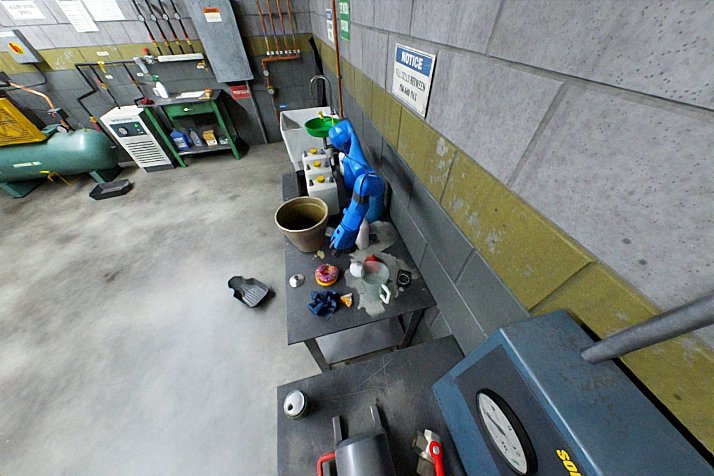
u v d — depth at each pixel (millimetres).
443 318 903
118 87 2937
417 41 702
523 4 376
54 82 2764
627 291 318
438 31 594
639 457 255
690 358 272
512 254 502
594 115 314
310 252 1144
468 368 473
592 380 307
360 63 1286
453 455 624
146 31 2660
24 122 2495
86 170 2965
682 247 260
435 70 644
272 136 3835
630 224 300
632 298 313
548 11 343
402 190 1053
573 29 318
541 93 377
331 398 721
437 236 817
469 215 619
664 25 242
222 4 2562
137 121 2837
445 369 768
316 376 765
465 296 717
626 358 334
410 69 758
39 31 2468
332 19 1738
